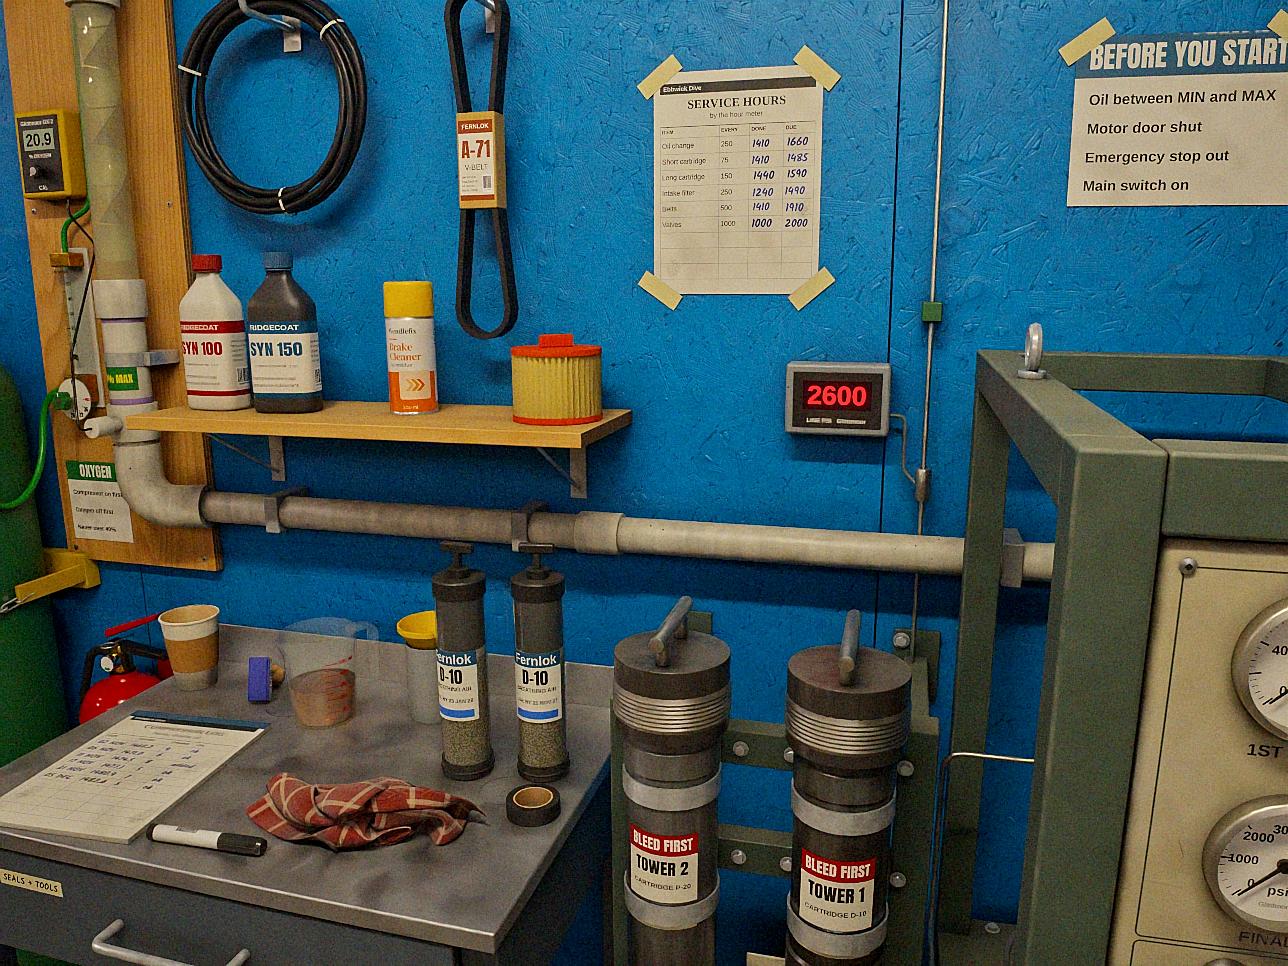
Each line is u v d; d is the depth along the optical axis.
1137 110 1.062
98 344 1.490
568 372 1.146
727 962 1.438
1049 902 0.475
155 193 1.406
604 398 1.305
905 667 0.871
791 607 1.295
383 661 1.384
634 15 1.190
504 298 1.234
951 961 1.130
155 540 1.539
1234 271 1.071
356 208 1.345
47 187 1.407
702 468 1.288
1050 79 1.081
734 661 1.333
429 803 0.981
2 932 1.031
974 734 1.120
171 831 0.970
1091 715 0.450
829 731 0.831
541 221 1.277
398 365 1.236
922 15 1.103
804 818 0.876
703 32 1.172
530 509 1.304
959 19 1.093
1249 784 0.441
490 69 1.253
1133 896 0.467
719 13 1.163
